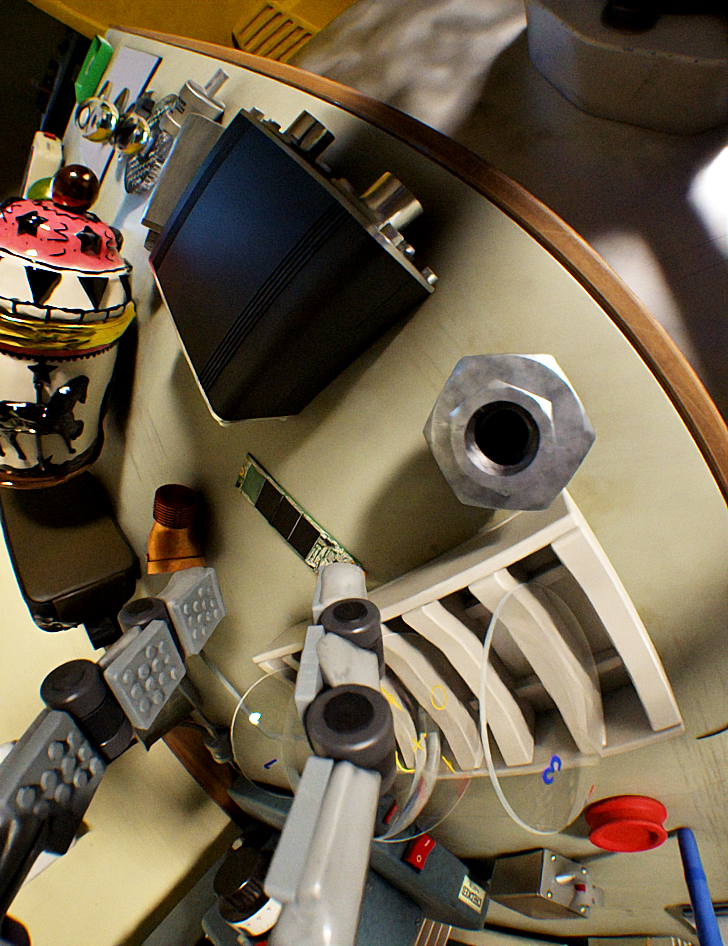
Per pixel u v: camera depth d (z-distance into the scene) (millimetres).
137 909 128
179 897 158
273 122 74
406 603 85
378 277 72
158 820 210
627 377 72
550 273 76
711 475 64
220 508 169
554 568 82
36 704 204
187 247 90
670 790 72
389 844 122
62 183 90
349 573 81
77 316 121
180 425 176
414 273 78
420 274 81
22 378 116
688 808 67
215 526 175
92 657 285
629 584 80
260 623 174
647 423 72
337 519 129
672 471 70
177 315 98
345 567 84
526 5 65
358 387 114
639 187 99
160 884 159
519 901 87
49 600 171
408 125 82
